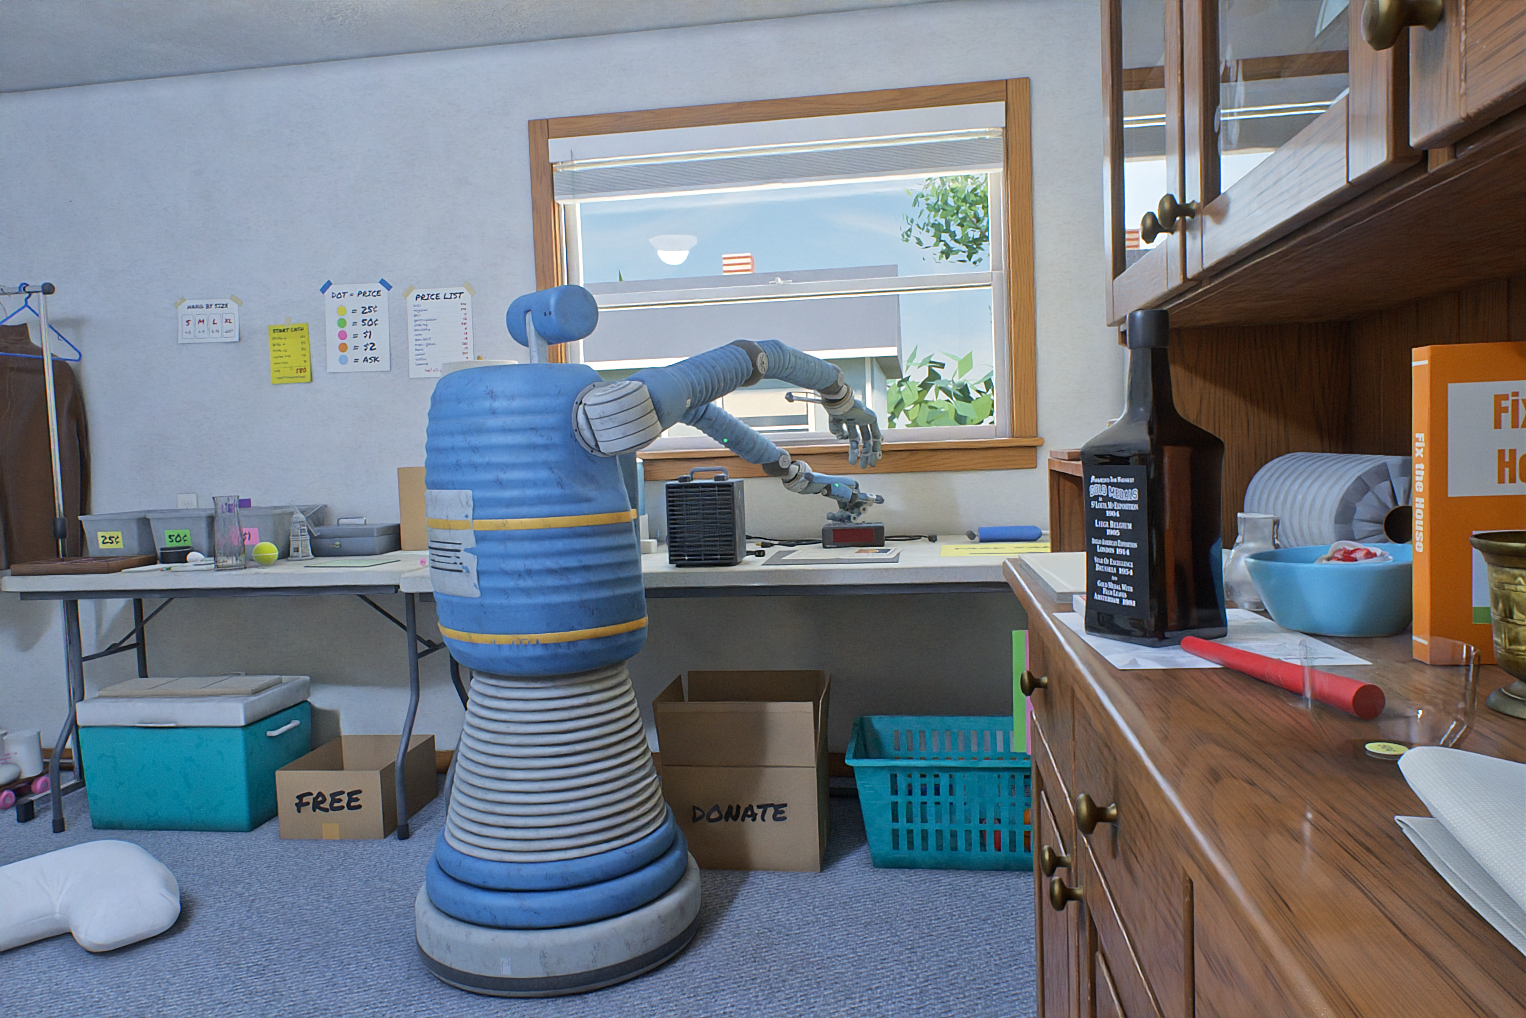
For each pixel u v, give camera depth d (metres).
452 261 3.381
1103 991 0.930
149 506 3.592
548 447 2.029
